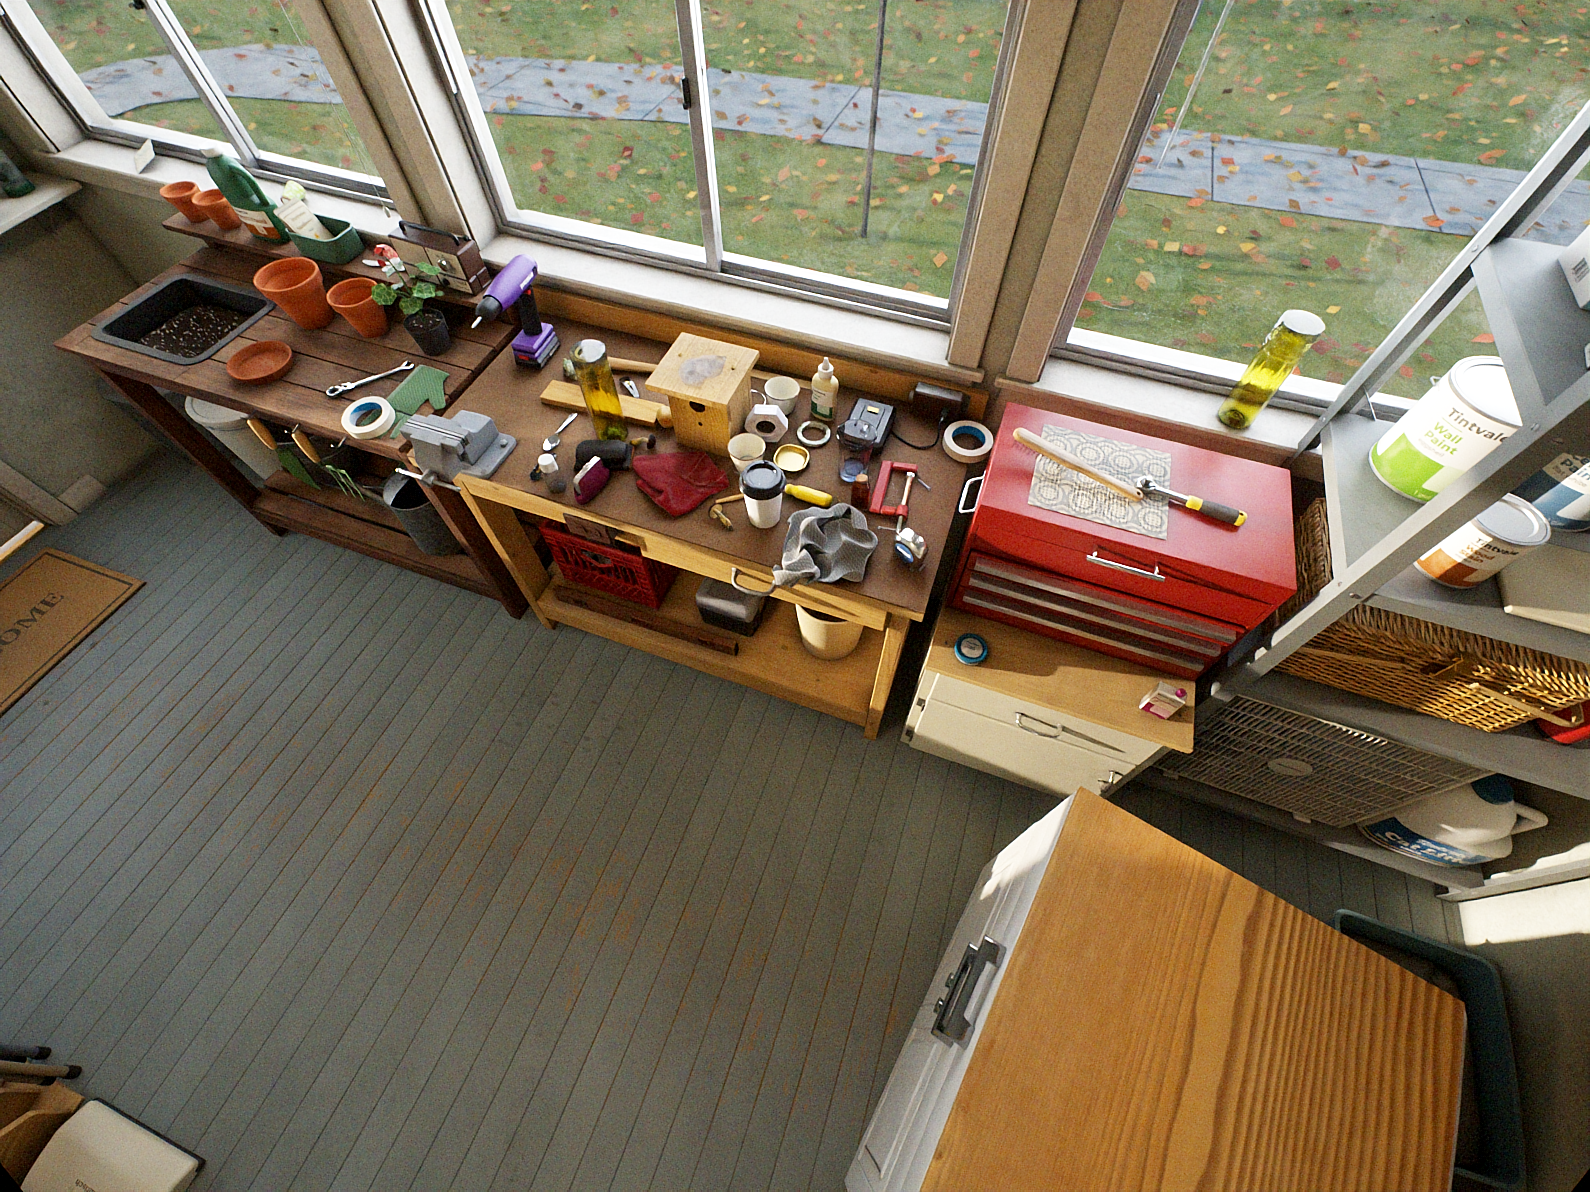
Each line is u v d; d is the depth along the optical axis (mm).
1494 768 1356
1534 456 856
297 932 1804
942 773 2044
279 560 2468
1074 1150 964
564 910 1833
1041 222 1275
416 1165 1547
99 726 2119
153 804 1988
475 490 1695
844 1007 1712
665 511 1483
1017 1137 971
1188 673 1462
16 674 2206
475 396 1684
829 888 1866
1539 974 1593
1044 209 1255
